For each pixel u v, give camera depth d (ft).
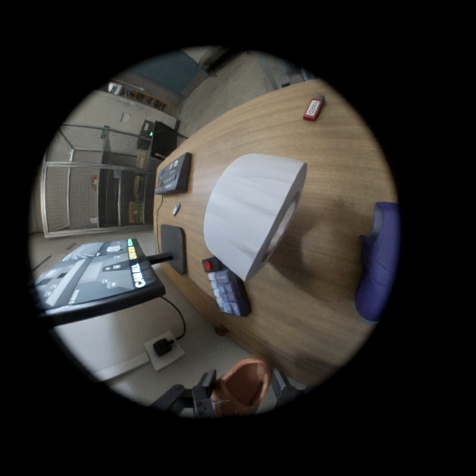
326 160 0.244
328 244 0.286
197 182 0.822
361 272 0.180
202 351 0.587
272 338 0.440
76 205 3.000
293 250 0.393
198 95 4.094
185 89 4.276
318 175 0.283
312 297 0.321
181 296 1.231
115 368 0.243
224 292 0.585
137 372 0.300
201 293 0.925
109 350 0.354
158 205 1.617
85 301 0.233
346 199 0.220
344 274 0.232
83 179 2.958
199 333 0.761
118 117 2.997
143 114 3.907
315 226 0.321
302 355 0.288
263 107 0.353
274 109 0.320
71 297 0.207
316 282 0.315
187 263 1.046
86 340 0.311
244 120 0.455
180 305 1.080
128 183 4.960
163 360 0.440
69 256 0.506
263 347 0.476
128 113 3.265
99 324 0.510
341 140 0.174
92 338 0.358
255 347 0.521
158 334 0.667
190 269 1.016
